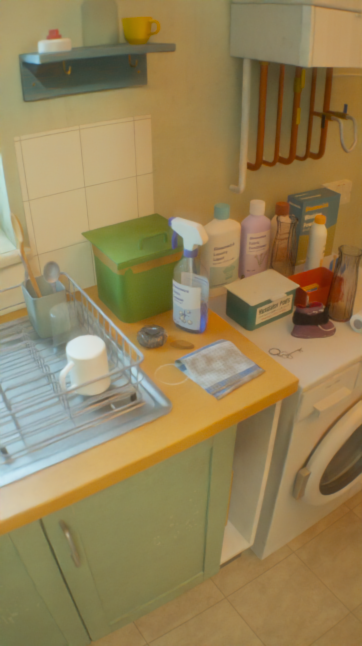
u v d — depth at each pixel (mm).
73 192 1195
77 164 1162
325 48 1024
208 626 1402
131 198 1296
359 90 1566
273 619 1411
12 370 1079
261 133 1333
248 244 1424
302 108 1469
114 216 1295
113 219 1298
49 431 927
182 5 1088
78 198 1211
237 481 1411
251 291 1272
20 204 1141
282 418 1209
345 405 1289
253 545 1594
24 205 1140
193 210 1441
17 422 855
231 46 1212
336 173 1711
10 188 1106
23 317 1236
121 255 1108
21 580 906
